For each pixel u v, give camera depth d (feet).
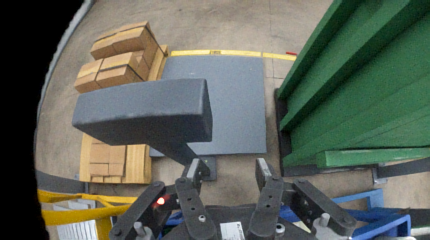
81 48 2.062
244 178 3.565
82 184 1.981
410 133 1.731
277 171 3.834
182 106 0.542
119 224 0.181
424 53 0.965
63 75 1.662
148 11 3.300
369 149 2.381
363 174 4.622
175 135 0.742
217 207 0.302
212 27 3.993
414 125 1.408
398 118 1.115
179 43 3.571
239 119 3.549
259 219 0.251
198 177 0.429
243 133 3.522
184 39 3.639
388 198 4.810
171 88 0.536
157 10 3.430
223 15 4.201
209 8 4.090
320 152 2.226
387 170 4.366
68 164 1.860
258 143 3.587
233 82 3.661
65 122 1.874
